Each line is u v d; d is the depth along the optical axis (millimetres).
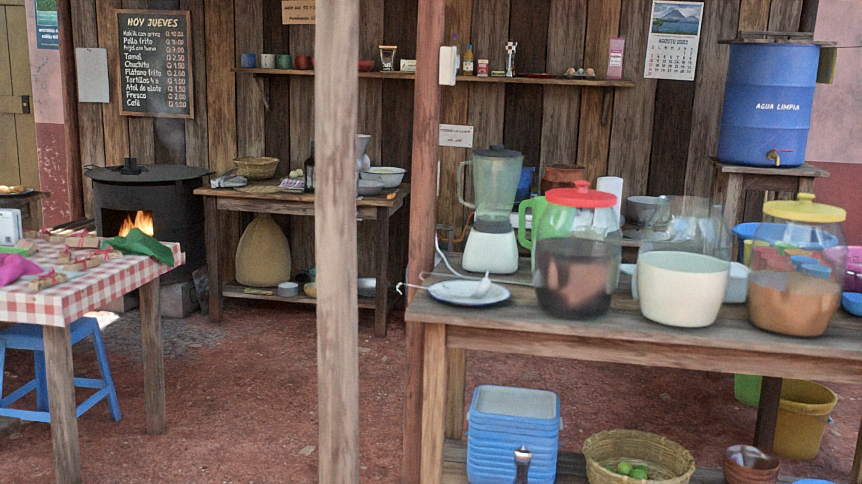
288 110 4550
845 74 4237
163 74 4613
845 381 1900
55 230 4549
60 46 4665
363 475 2723
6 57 5124
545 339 2004
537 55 4244
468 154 4430
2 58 5131
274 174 4651
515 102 4319
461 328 2036
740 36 3596
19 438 2894
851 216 4394
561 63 4233
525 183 3895
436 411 2088
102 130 4773
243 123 4612
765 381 2734
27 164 5273
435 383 2070
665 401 3411
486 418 2304
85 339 3912
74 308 2265
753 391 3348
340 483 1618
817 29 4210
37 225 3795
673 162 4250
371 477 2711
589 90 4241
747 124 3561
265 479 2670
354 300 1567
